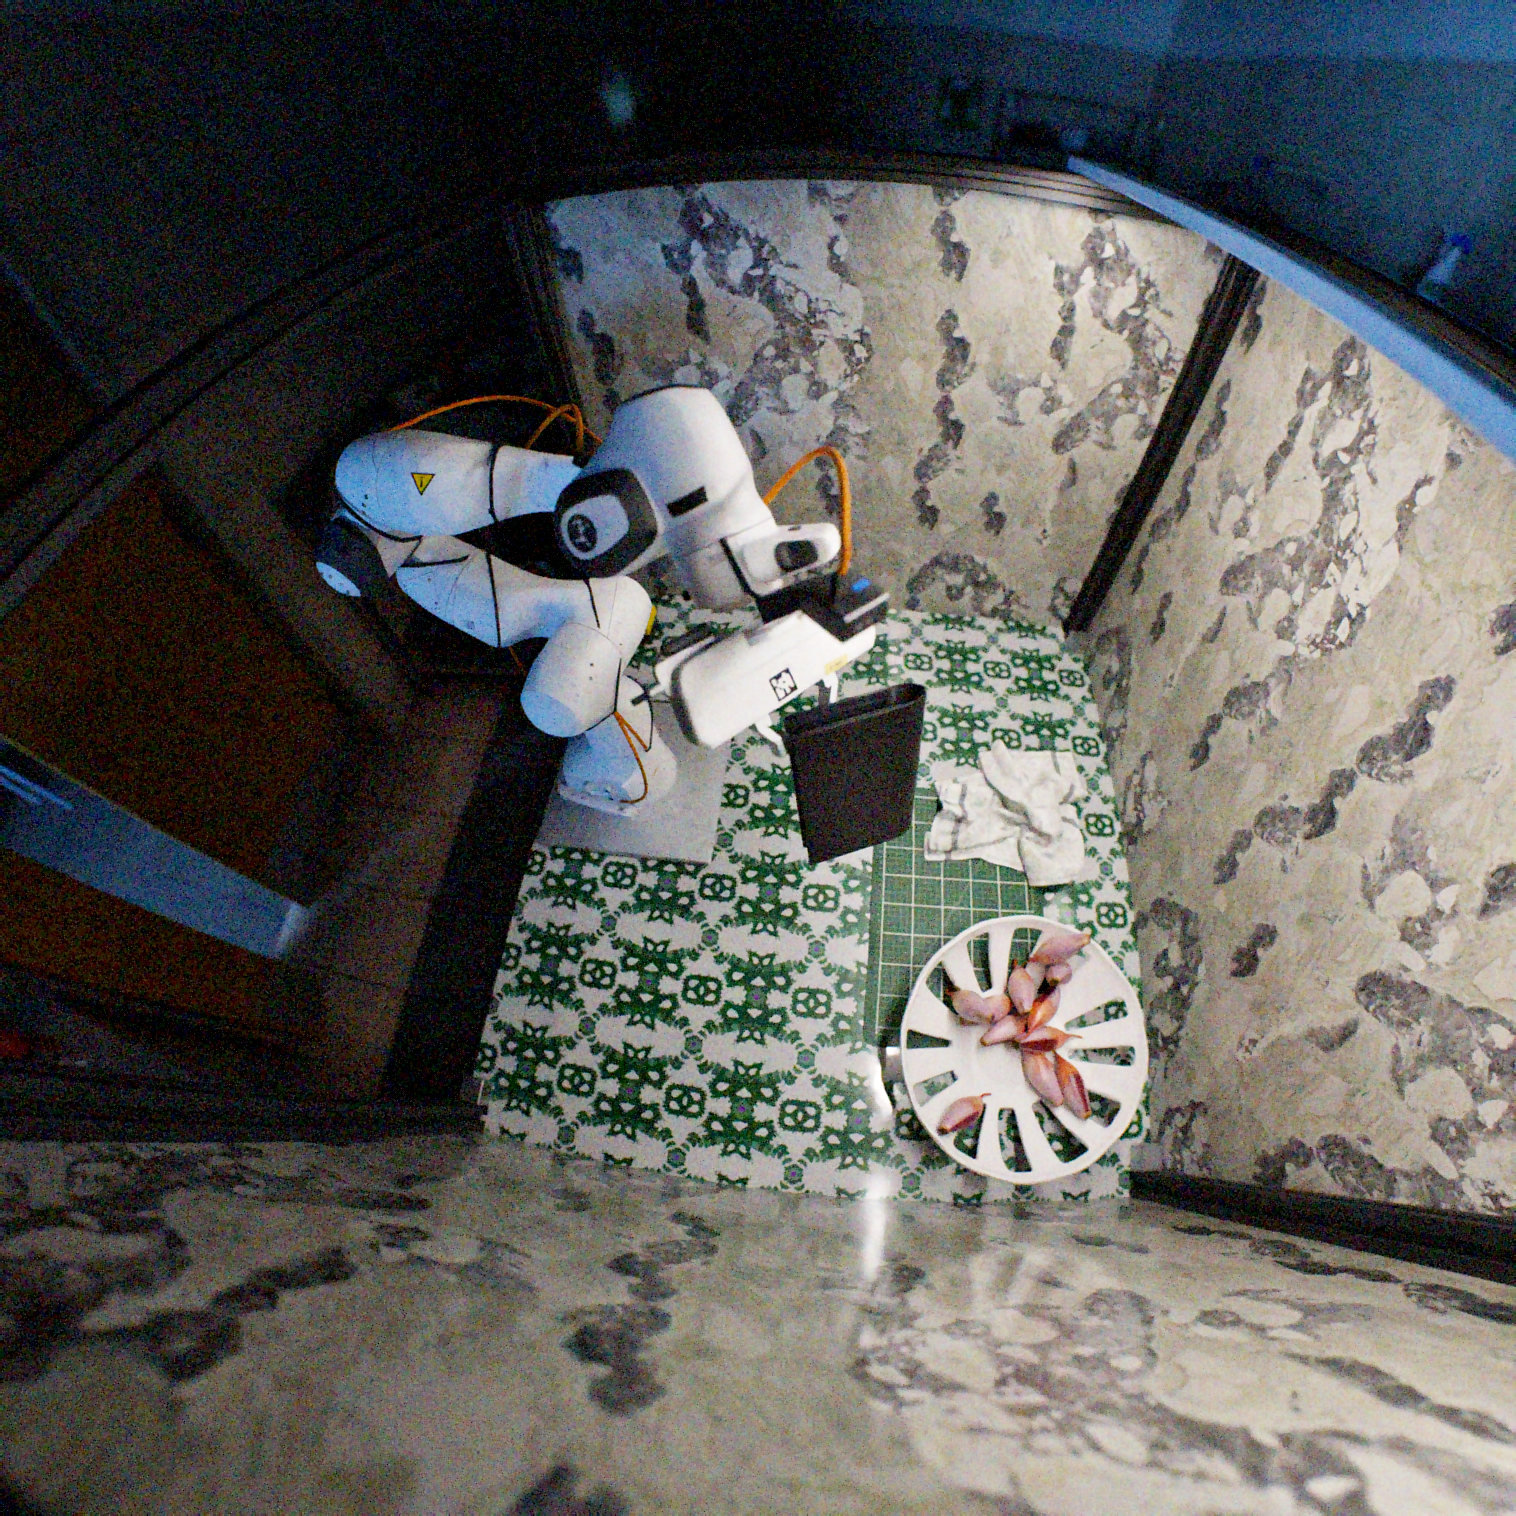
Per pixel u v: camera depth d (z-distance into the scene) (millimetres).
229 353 302
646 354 832
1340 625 471
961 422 864
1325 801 488
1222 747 687
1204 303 598
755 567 430
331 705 1820
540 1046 833
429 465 483
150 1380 101
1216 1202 493
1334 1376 155
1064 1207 620
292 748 1648
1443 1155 275
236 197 940
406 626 2086
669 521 430
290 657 1606
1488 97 794
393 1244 278
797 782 578
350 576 588
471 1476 114
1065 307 664
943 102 2779
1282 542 558
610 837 1000
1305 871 507
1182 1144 619
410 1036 1527
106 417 229
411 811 1932
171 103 702
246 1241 211
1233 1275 305
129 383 845
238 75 807
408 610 2085
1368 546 424
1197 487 734
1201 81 1980
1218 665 702
